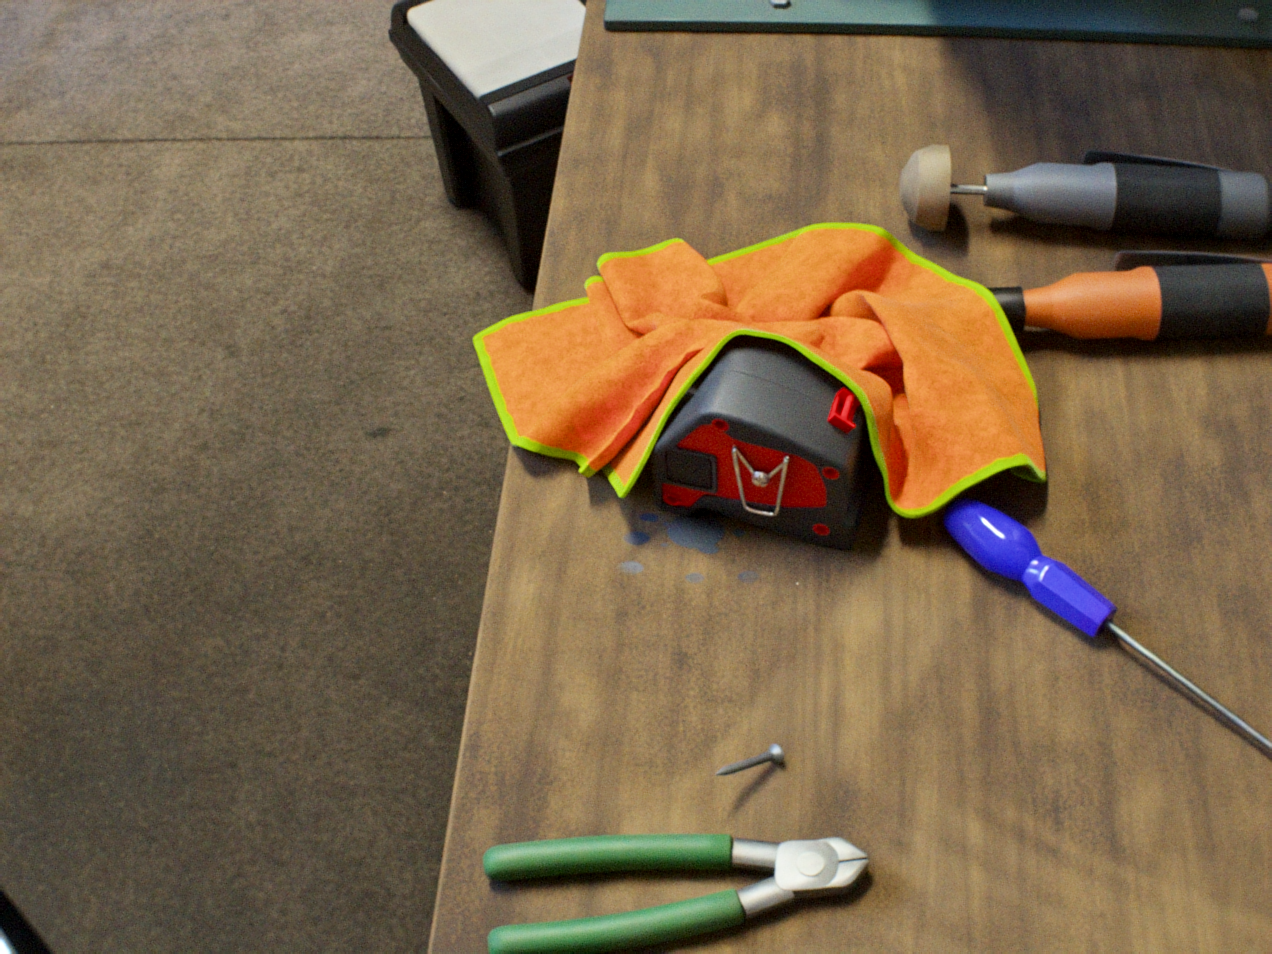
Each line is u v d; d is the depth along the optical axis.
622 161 1.015
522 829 0.731
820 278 0.901
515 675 0.783
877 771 0.741
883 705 0.763
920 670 0.774
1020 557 0.786
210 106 2.540
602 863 0.706
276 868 1.708
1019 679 0.767
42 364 2.199
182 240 2.342
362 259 2.295
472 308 2.222
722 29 1.093
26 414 2.141
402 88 2.539
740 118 1.037
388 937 1.654
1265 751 0.734
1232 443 0.851
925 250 0.953
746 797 0.736
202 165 2.448
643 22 1.094
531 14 2.080
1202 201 0.922
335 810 1.751
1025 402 0.856
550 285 0.949
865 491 0.821
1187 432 0.857
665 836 0.709
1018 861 0.708
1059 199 0.930
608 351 0.905
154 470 2.068
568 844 0.708
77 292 2.286
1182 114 1.024
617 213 0.985
